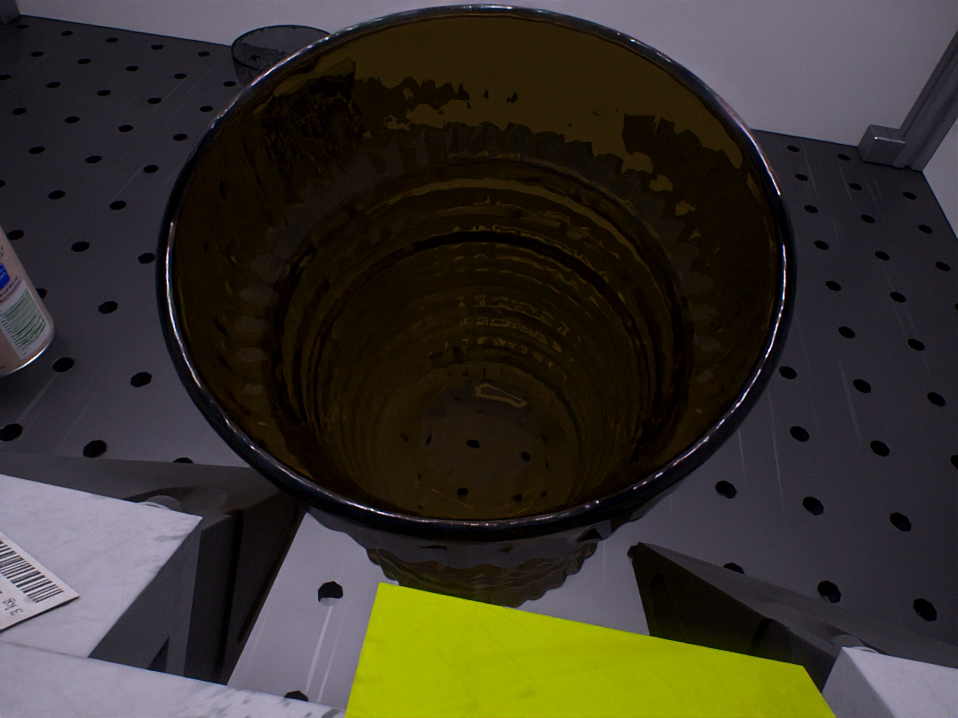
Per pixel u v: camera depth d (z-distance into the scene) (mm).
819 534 373
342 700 297
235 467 113
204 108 625
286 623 317
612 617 332
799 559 362
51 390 395
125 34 708
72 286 454
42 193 518
